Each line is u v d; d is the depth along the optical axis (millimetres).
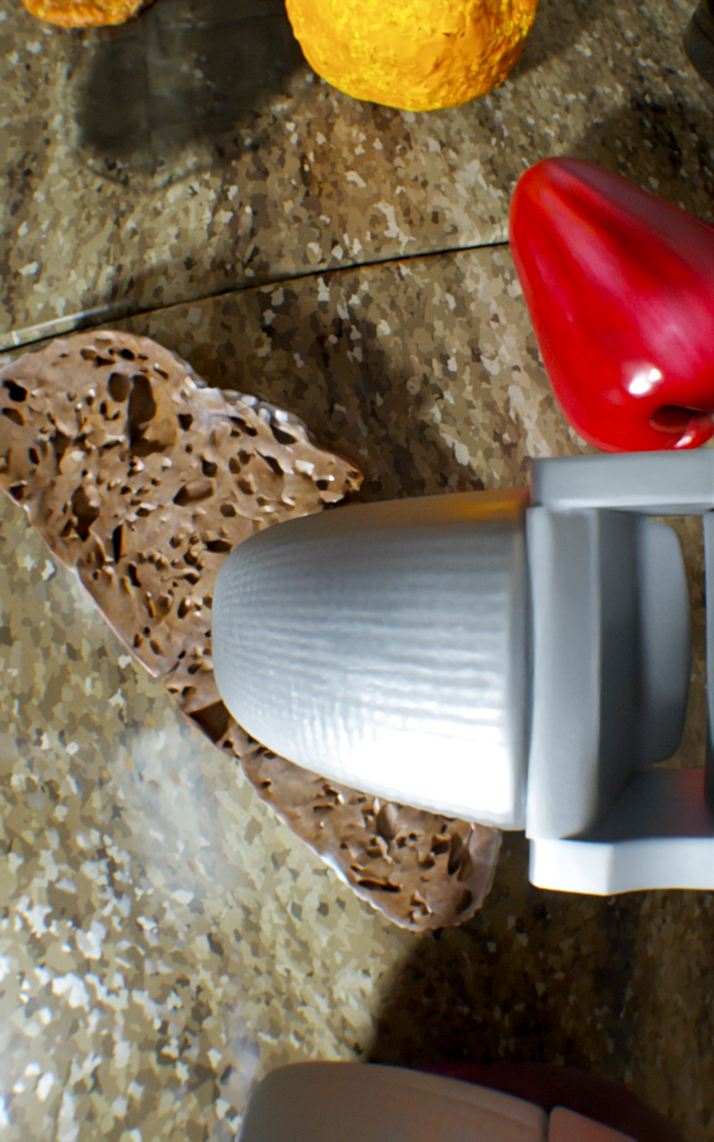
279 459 125
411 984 122
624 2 192
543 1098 84
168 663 115
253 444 123
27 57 144
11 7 146
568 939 131
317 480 127
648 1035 130
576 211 119
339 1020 118
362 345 148
